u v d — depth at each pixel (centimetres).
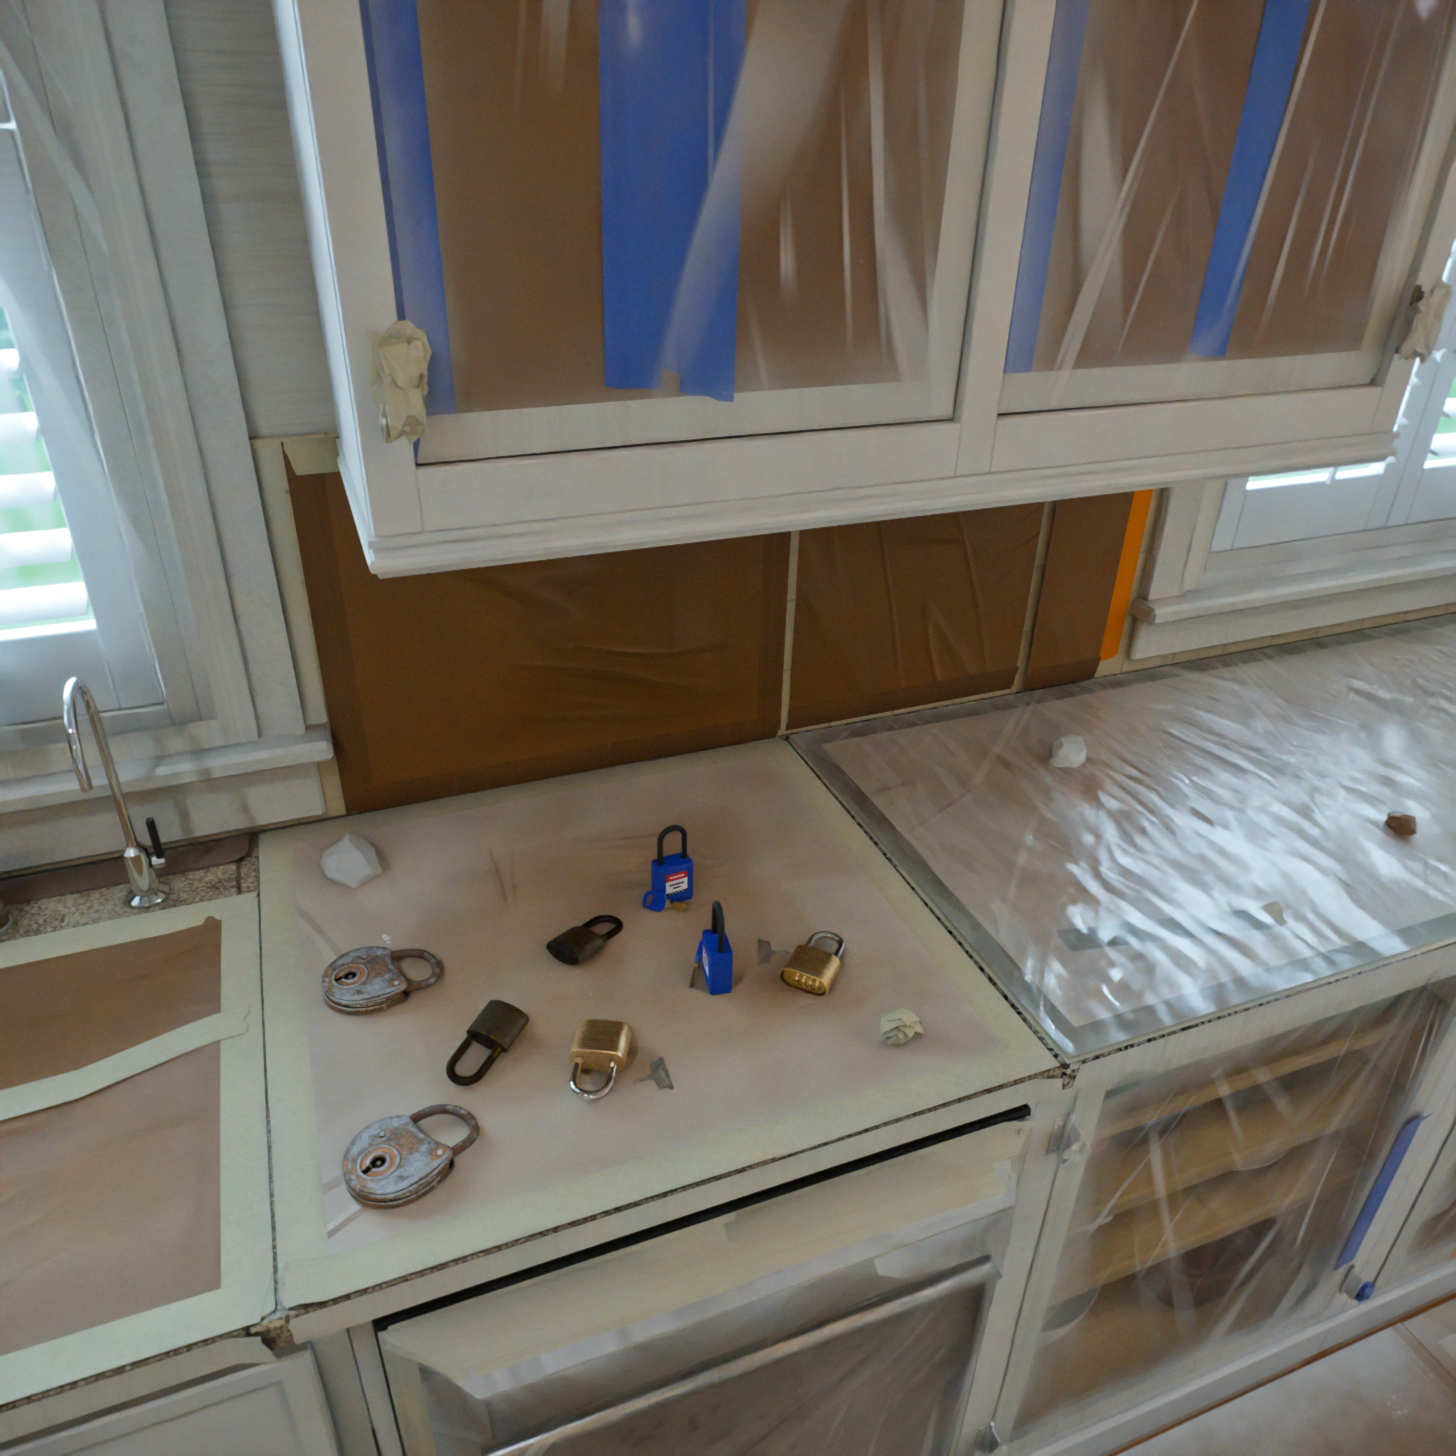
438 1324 84.6
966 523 145.5
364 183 74.3
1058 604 157.0
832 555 140.2
